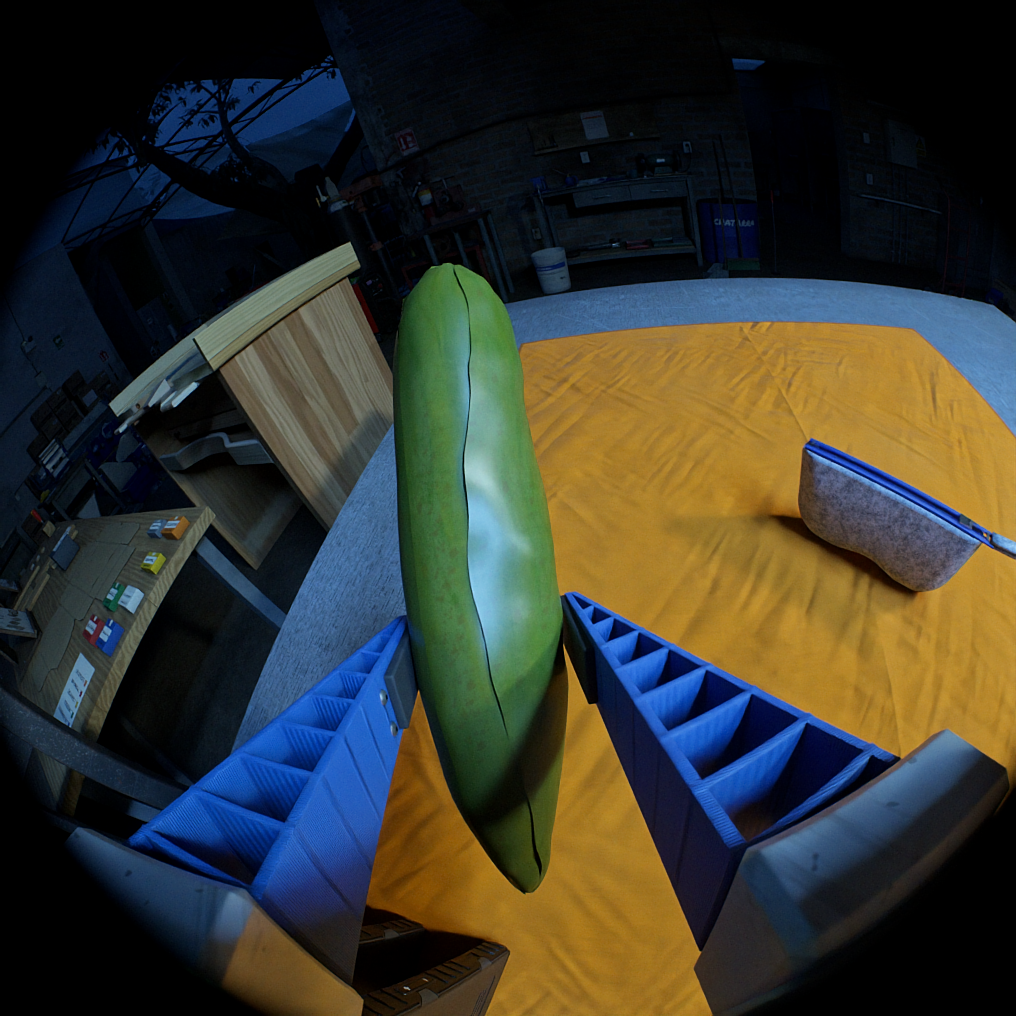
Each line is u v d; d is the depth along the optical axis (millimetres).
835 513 233
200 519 680
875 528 209
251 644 1457
